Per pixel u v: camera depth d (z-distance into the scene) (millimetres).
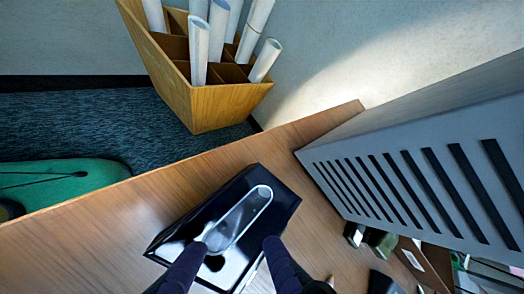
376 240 174
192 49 339
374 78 404
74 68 523
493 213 84
